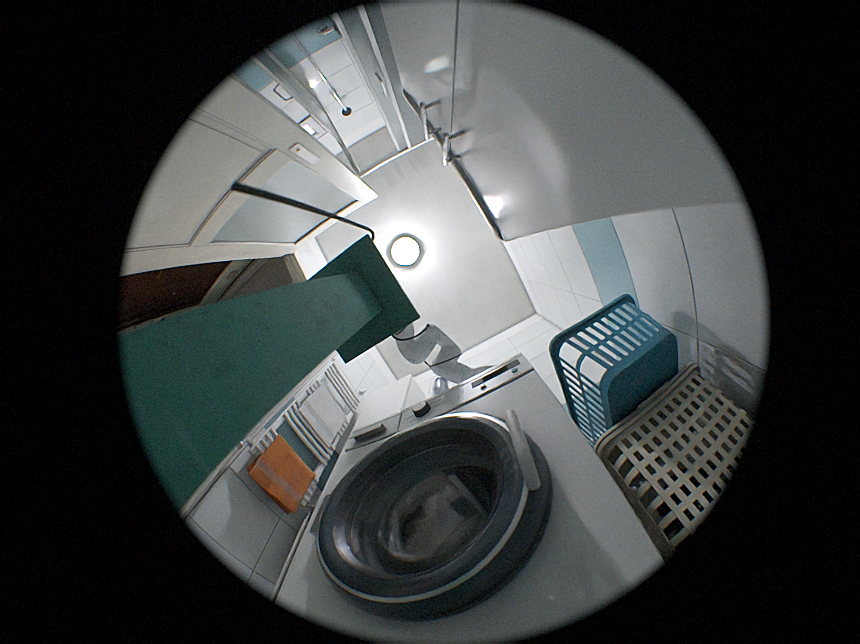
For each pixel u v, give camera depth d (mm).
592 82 90
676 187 90
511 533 206
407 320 562
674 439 344
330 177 1048
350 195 1419
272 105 397
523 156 265
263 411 149
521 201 365
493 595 156
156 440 54
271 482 656
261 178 690
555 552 180
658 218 447
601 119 113
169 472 52
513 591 152
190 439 78
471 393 643
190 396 92
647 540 121
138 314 944
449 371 972
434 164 2163
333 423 1232
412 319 561
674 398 468
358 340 573
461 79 238
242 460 655
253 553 404
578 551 165
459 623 126
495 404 550
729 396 329
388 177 2193
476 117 298
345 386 1554
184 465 64
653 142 85
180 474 58
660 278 553
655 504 264
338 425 1265
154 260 489
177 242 569
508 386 589
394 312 558
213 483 467
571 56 83
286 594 180
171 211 411
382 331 568
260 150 547
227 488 508
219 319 144
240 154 486
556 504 248
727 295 295
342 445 1321
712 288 343
